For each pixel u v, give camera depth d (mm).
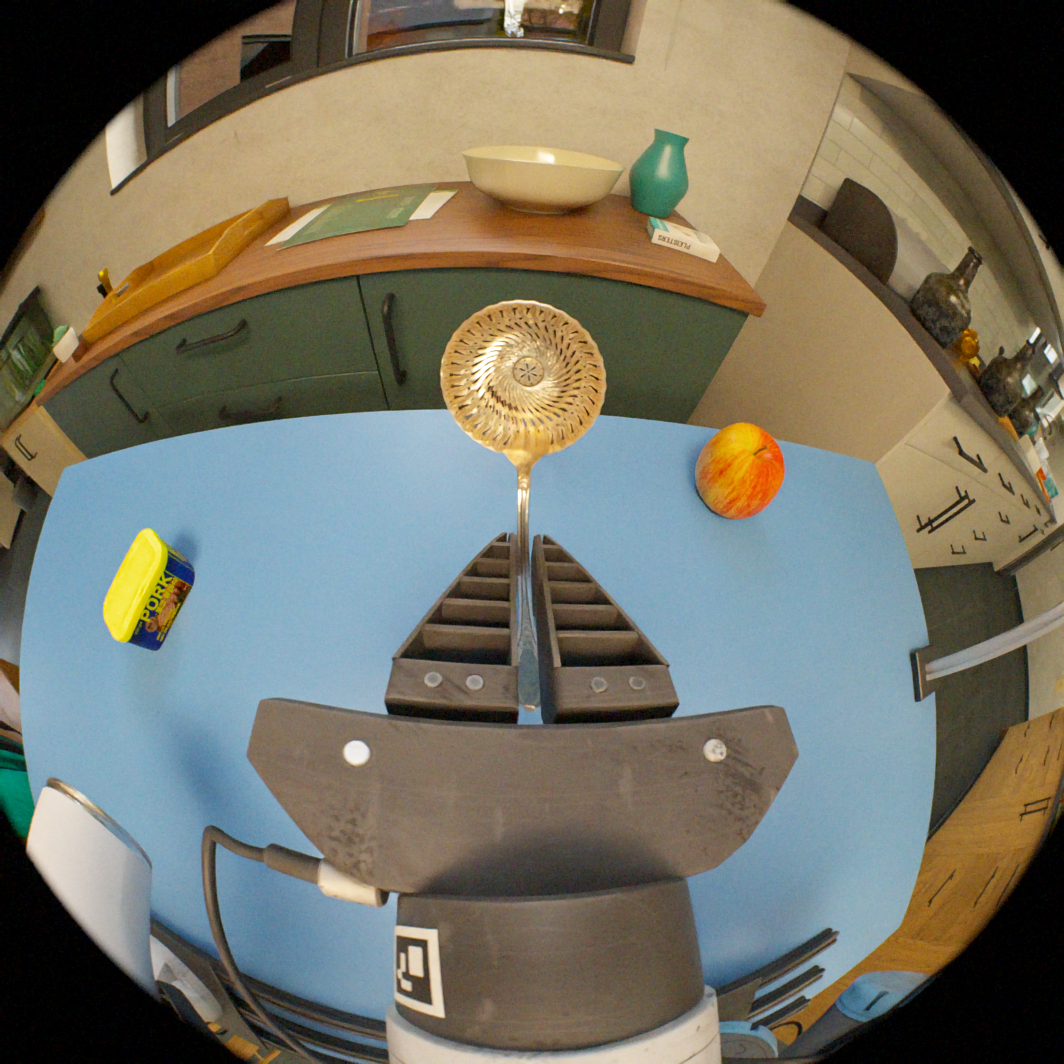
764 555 294
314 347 449
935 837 511
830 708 238
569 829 55
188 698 191
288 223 422
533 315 107
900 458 438
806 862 175
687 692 240
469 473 296
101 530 227
